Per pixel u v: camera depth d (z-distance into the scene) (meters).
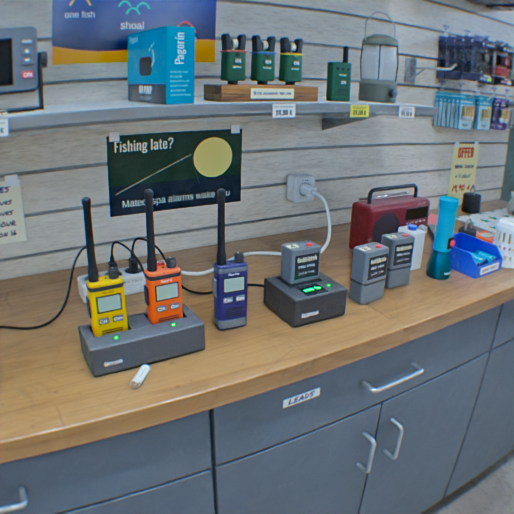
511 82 1.505
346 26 1.329
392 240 1.063
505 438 1.523
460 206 1.833
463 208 1.752
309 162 1.417
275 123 1.318
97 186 1.127
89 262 0.737
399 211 1.277
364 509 1.163
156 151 1.174
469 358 1.163
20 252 1.076
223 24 1.149
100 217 1.155
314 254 0.964
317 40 1.297
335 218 1.536
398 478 1.193
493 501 1.505
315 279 0.986
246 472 0.874
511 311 1.207
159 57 0.878
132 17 1.031
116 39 1.031
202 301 1.018
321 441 0.957
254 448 0.862
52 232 1.103
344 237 1.432
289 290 0.942
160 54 0.873
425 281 1.145
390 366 0.989
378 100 1.232
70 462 0.671
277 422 0.869
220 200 0.832
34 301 0.979
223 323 0.900
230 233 1.359
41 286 1.050
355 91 1.419
